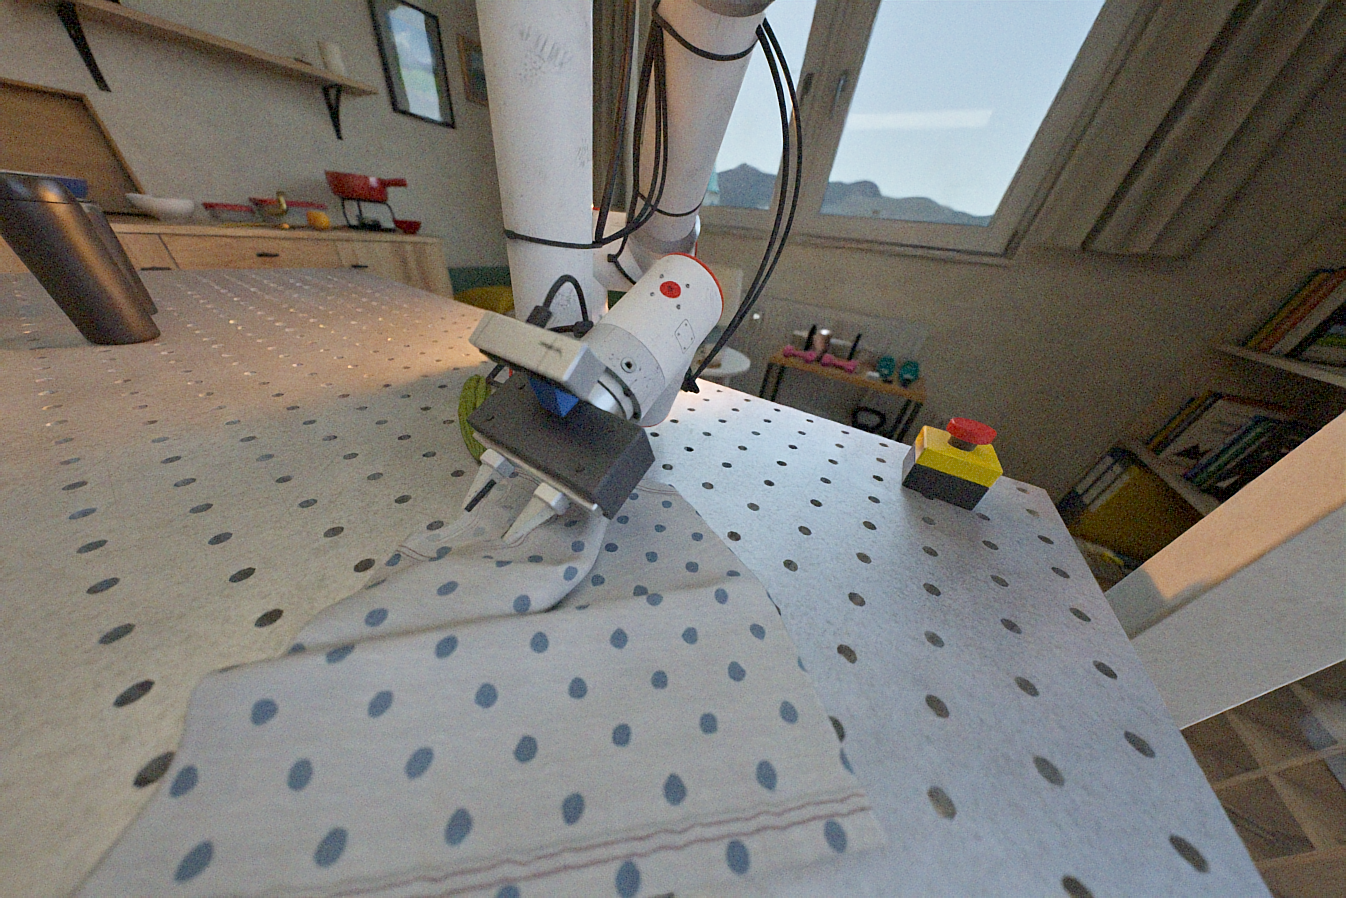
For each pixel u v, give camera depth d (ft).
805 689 0.670
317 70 4.297
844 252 5.285
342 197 4.905
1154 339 4.037
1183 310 3.849
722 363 4.671
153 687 0.580
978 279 4.621
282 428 1.230
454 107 6.066
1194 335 3.876
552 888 0.442
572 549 0.833
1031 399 4.814
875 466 1.413
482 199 6.979
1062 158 3.972
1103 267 4.027
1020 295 4.473
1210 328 3.802
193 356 1.644
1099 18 3.496
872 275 5.214
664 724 0.600
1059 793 0.580
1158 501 3.977
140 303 1.697
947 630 0.816
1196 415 3.736
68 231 1.457
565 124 0.815
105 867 0.423
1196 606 1.007
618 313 0.884
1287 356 3.232
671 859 0.472
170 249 3.512
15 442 1.037
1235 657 1.002
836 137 4.903
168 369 1.512
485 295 6.207
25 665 0.587
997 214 4.386
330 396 1.454
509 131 0.811
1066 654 0.794
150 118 3.871
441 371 1.782
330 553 0.826
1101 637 0.841
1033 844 0.525
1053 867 0.507
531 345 0.651
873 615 0.830
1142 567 1.184
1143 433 4.297
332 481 1.031
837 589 0.883
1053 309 4.368
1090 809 0.566
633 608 0.728
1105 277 4.048
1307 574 0.872
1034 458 5.052
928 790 0.586
